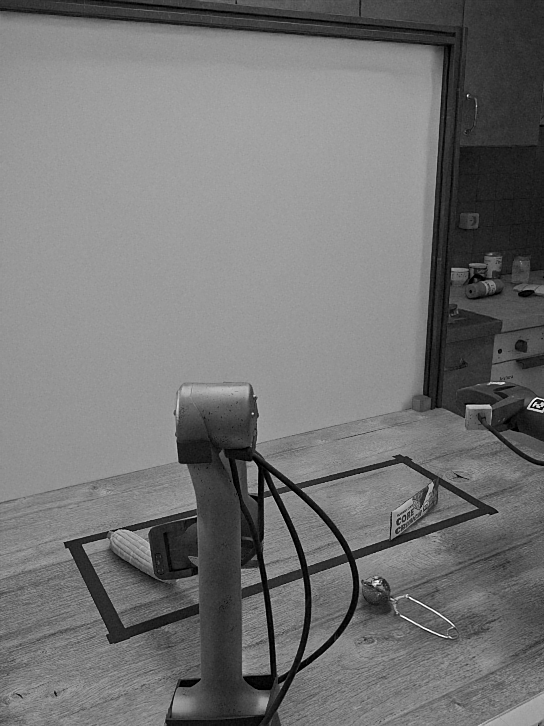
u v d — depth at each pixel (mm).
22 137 1266
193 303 1520
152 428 1553
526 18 2271
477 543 1263
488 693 915
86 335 1422
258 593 1126
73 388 1439
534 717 880
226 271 1538
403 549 1246
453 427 1790
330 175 1602
